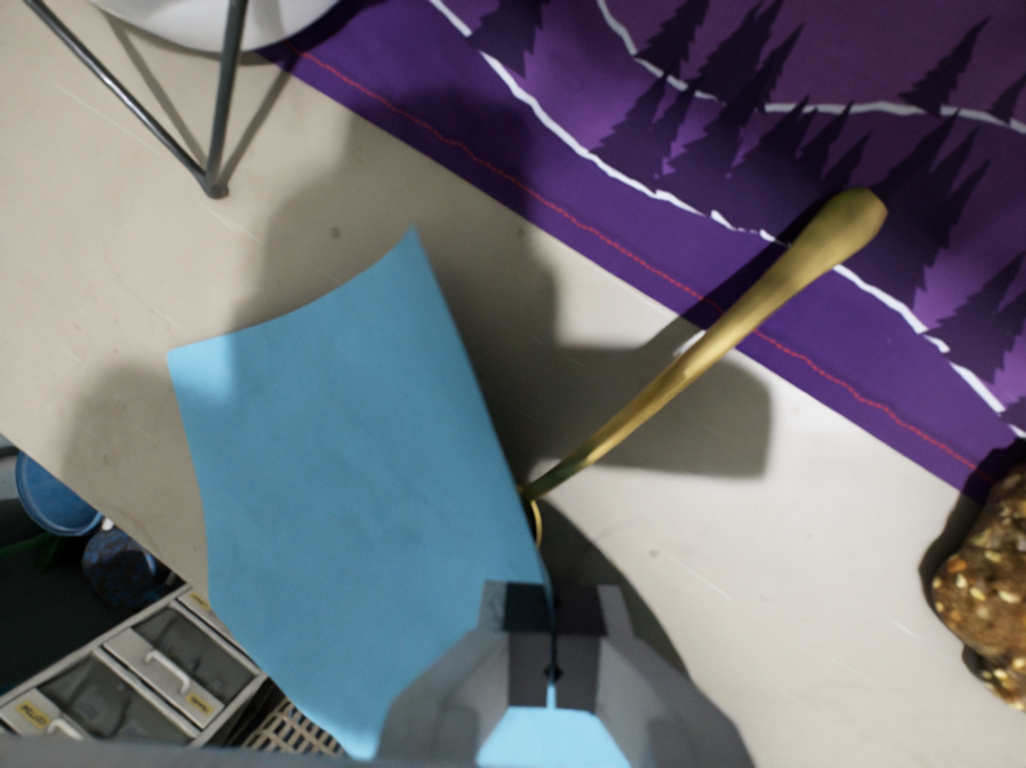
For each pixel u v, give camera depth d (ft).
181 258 0.665
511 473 0.608
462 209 0.585
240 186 0.637
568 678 0.283
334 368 0.580
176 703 2.949
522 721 0.559
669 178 0.536
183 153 0.587
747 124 0.516
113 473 0.725
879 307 0.510
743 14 0.506
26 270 0.716
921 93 0.484
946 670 0.537
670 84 0.526
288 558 0.634
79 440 0.730
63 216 0.694
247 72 0.619
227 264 0.653
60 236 0.698
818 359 0.526
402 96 0.582
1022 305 0.486
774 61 0.505
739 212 0.526
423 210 0.594
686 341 0.553
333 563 0.607
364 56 0.585
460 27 0.561
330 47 0.592
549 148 0.556
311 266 0.630
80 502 3.648
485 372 0.601
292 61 0.603
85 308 0.703
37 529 4.389
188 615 3.489
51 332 0.719
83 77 0.664
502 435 0.605
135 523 0.727
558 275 0.572
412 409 0.503
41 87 0.678
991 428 0.502
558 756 0.551
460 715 0.217
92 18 0.652
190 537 0.711
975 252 0.489
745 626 0.573
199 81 0.632
